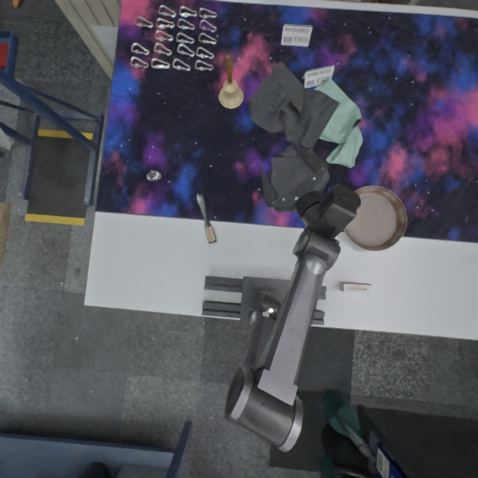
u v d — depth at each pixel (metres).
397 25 0.808
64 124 1.350
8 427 1.568
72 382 1.583
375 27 0.808
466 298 0.745
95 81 1.725
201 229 0.768
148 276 0.760
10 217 1.663
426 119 0.785
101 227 0.772
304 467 1.533
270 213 0.769
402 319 0.743
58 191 1.668
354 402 1.557
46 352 1.598
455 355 1.571
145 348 1.593
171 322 1.603
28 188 1.660
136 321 1.606
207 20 0.816
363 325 0.743
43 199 1.665
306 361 1.578
